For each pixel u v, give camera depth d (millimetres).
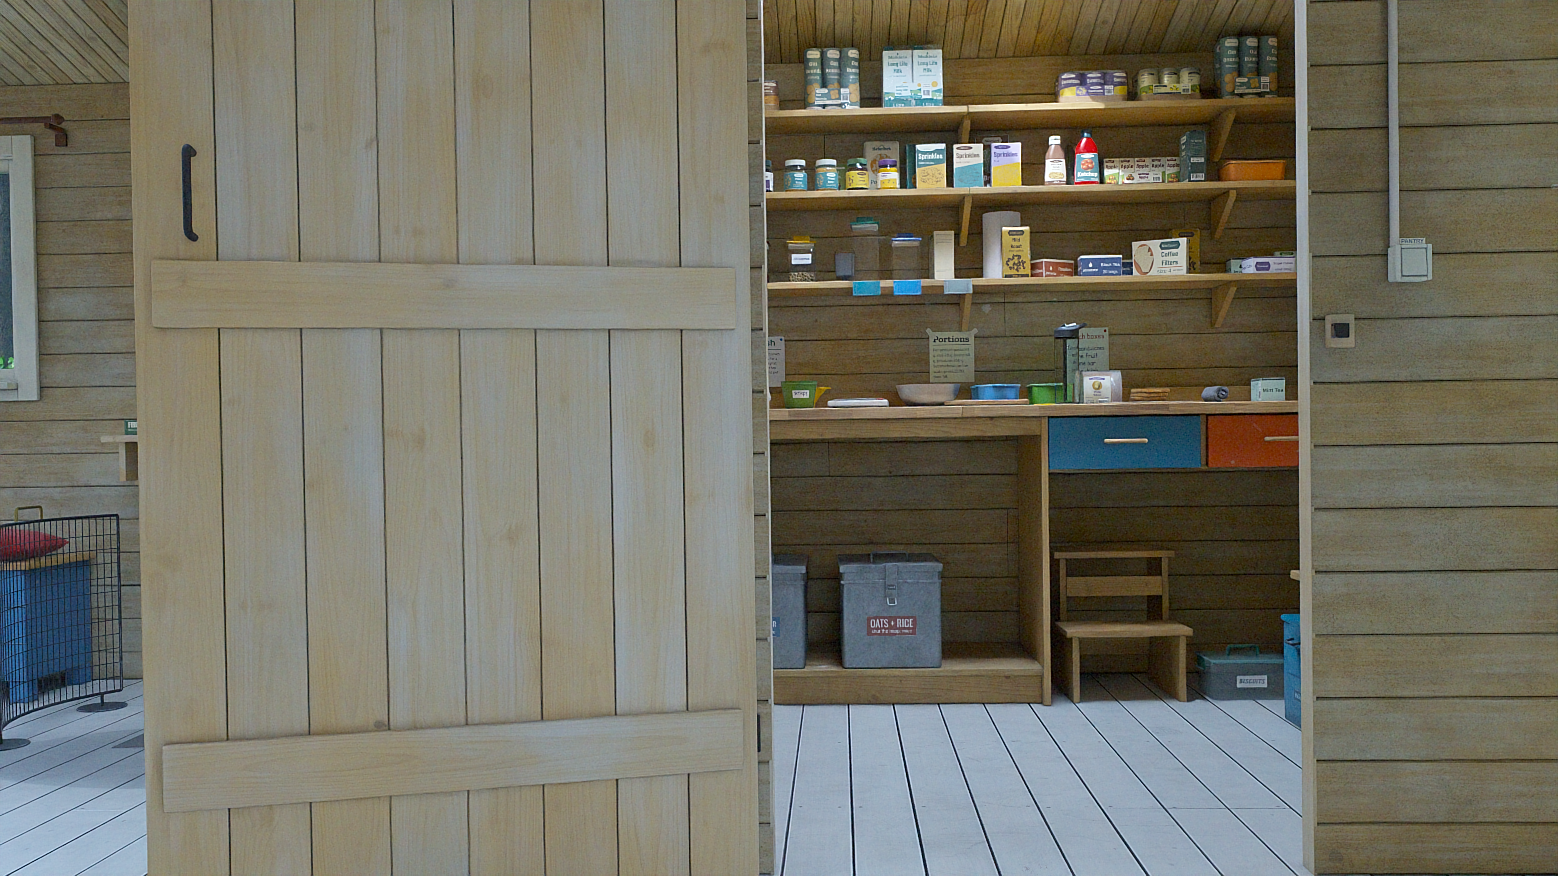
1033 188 4160
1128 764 3230
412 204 2256
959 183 4233
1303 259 2424
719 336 2382
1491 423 2387
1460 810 2401
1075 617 4423
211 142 2181
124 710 4057
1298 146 2441
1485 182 2382
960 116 4226
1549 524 2386
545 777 2299
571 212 2318
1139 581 4117
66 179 4563
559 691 2323
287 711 2218
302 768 2206
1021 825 2747
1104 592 4119
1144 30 4256
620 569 2345
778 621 3976
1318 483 2404
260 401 2203
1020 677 3962
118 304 4562
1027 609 4245
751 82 2442
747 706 2402
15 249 4555
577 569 2328
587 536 2331
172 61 2166
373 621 2249
